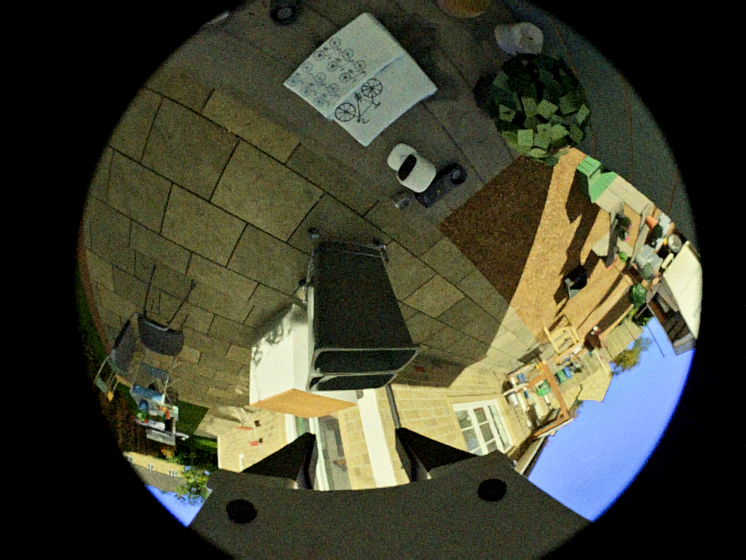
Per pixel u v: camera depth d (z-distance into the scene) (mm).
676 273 2976
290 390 1440
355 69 271
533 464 2890
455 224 1724
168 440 2283
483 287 2437
